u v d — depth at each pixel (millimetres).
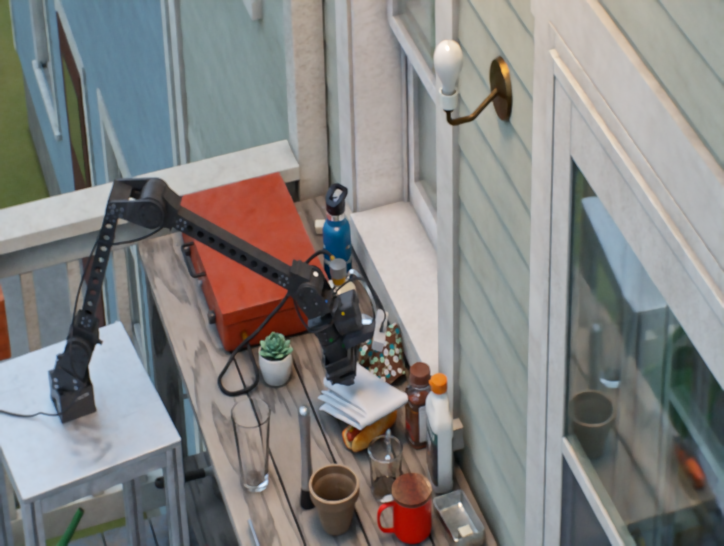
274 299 4924
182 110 7421
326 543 4471
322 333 4596
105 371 4909
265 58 5972
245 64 6278
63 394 4742
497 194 4074
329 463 4660
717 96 2999
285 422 4769
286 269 4558
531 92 3774
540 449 3985
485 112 4063
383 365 4854
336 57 5150
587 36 3419
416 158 5100
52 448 4712
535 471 4088
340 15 4988
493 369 4304
